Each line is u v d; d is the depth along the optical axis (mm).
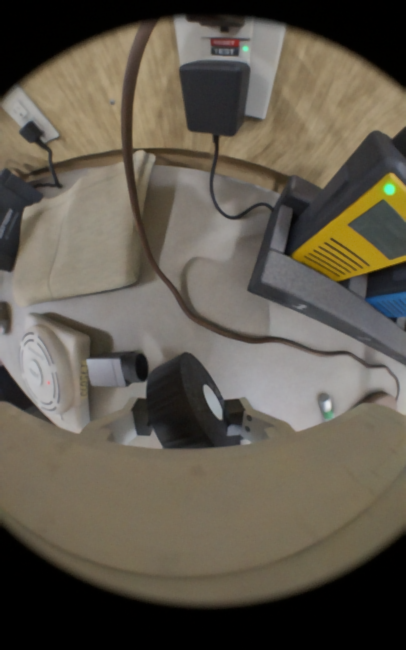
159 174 152
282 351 140
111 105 58
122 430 58
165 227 149
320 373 138
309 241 80
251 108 57
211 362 142
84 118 65
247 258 145
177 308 145
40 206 138
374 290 90
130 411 66
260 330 142
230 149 109
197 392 83
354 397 134
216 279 145
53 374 109
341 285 97
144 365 142
